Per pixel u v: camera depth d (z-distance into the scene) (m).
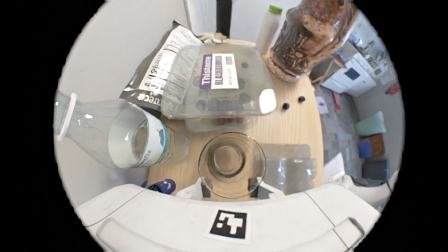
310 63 0.173
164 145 0.100
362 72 0.634
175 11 0.171
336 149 1.023
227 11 0.957
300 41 0.137
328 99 1.275
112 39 0.059
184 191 0.074
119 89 0.106
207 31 0.836
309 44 0.131
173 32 0.166
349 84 1.027
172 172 0.180
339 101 1.315
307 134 0.224
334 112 1.210
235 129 0.214
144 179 0.171
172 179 0.175
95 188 0.053
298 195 0.054
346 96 1.416
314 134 0.225
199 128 0.210
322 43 0.112
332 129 1.110
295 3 0.381
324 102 1.232
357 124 1.165
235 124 0.217
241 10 0.561
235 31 0.791
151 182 0.168
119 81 0.102
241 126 0.217
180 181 0.176
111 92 0.091
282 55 0.196
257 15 0.592
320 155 0.210
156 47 0.157
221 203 0.055
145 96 0.138
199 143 0.201
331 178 0.303
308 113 0.242
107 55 0.063
